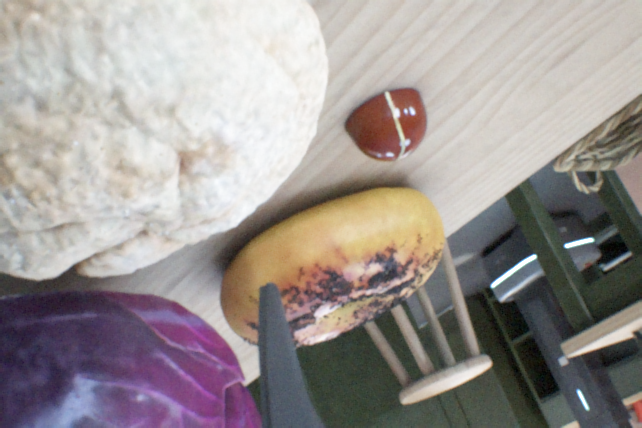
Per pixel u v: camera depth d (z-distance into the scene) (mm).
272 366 131
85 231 183
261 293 145
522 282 3895
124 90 157
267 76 175
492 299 4893
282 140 191
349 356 2669
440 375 2374
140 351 267
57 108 157
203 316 441
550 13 285
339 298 356
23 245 183
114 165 166
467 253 4024
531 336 4817
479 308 4960
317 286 344
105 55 155
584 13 295
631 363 4254
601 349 4850
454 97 316
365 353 2714
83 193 167
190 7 161
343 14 236
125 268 211
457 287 2527
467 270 4351
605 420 3685
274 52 178
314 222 342
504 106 344
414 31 260
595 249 3976
